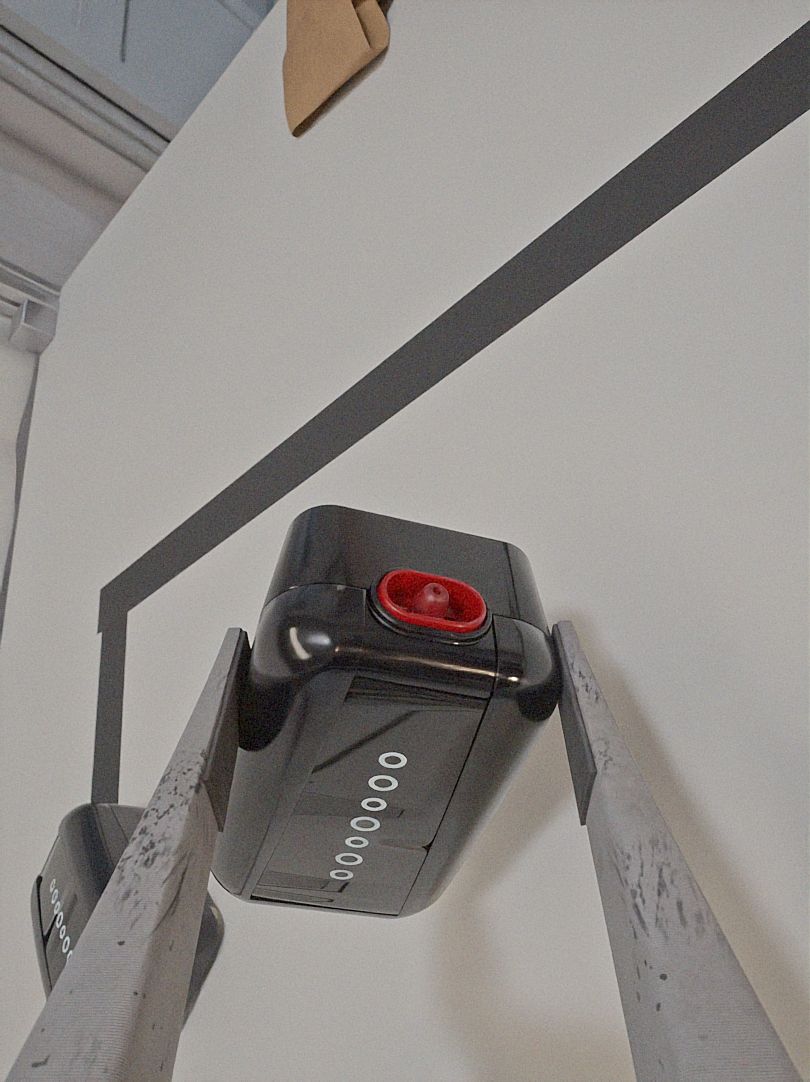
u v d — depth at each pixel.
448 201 0.396
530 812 0.262
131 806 0.410
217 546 0.461
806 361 0.239
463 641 0.159
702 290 0.273
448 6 0.451
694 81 0.303
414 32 0.471
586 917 0.238
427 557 0.177
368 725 0.162
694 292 0.275
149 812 0.139
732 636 0.231
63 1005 0.110
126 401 0.633
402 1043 0.272
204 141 0.680
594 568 0.272
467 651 0.158
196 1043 0.349
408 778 0.172
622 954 0.128
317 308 0.458
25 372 0.850
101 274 0.782
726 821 0.217
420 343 0.378
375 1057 0.278
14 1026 0.471
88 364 0.729
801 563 0.223
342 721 0.160
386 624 0.157
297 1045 0.306
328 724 0.160
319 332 0.449
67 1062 0.104
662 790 0.233
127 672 0.497
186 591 0.472
